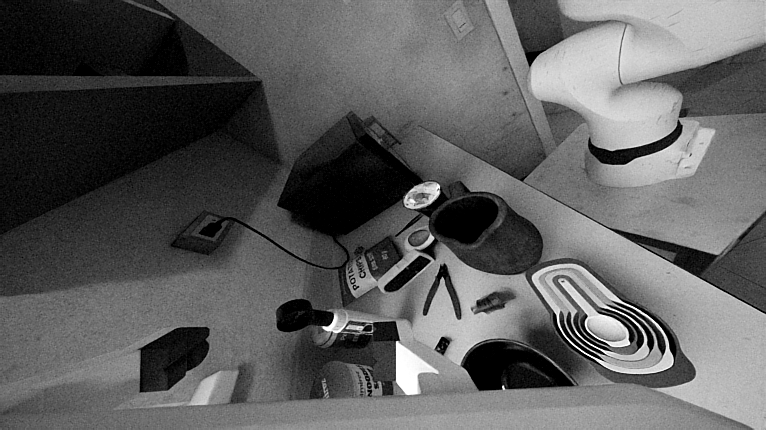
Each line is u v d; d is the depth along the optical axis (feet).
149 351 0.228
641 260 0.901
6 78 0.546
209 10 2.069
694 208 1.291
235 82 1.798
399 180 2.023
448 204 1.059
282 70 2.506
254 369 1.234
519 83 3.068
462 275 1.348
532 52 7.566
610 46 0.934
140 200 1.489
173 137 1.666
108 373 0.208
